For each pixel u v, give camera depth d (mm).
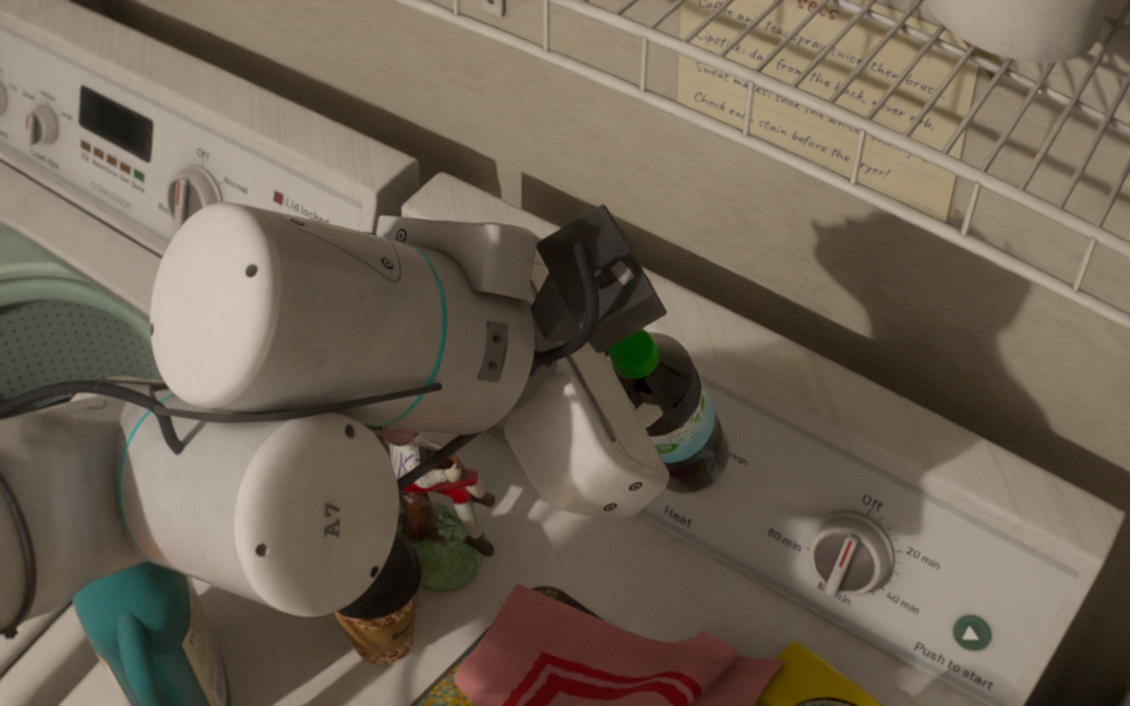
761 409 1116
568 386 769
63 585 645
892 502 1082
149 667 907
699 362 1130
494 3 1230
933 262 1136
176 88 1347
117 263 1417
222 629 1144
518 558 1200
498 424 1275
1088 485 1192
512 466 1264
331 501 645
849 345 1265
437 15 811
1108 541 1010
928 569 1087
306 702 1103
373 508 667
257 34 1486
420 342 677
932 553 1080
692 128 1201
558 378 774
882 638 1136
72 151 1471
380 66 1398
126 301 1393
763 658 1139
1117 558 1228
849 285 1214
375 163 1271
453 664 1127
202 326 620
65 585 646
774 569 1170
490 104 1338
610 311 748
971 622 1078
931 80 1011
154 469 663
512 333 729
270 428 634
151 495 662
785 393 1101
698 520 1193
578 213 1371
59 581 640
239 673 1117
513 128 1342
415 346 675
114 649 925
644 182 1284
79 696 1094
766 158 1173
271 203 1326
